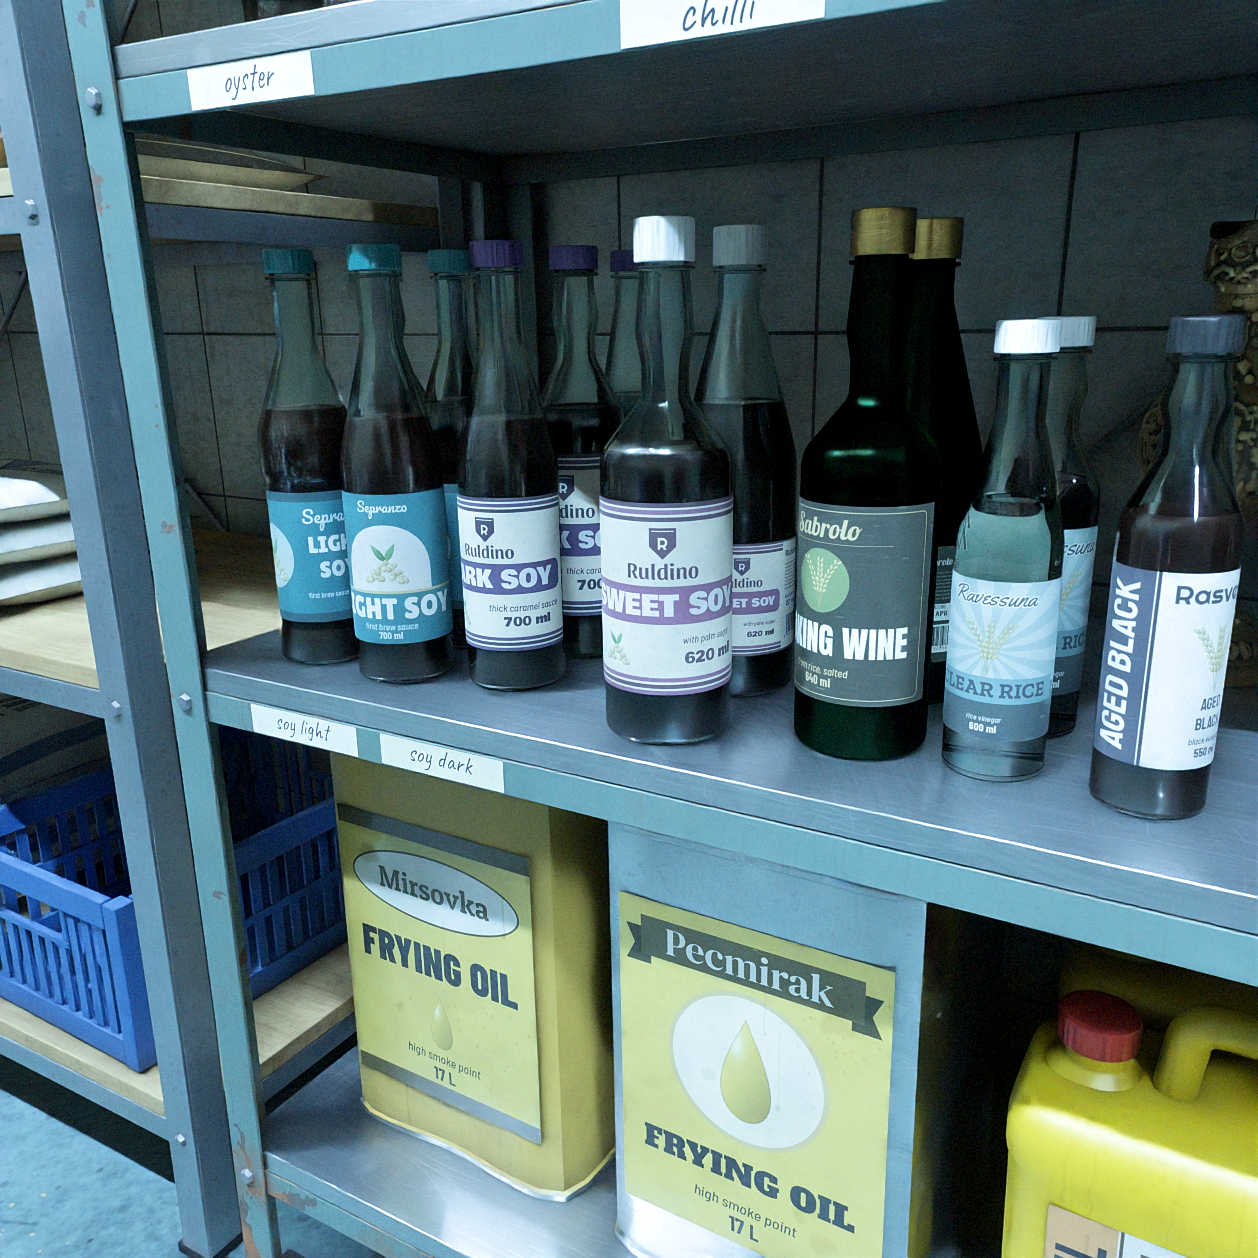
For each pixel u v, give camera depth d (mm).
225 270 1322
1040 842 522
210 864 853
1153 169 817
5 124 752
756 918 683
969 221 888
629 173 998
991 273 890
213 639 942
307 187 1226
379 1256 1017
